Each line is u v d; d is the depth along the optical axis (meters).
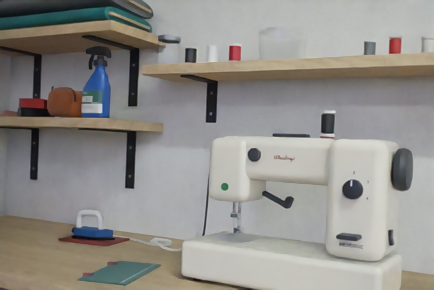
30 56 1.800
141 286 1.002
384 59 1.094
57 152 1.737
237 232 1.095
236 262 0.996
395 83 1.239
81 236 1.423
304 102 1.343
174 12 1.529
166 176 1.536
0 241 1.376
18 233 1.498
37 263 1.152
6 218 1.761
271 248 1.007
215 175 1.067
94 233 1.409
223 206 1.448
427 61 1.055
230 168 1.051
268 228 1.385
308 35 1.340
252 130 1.409
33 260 1.179
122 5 1.419
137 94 1.583
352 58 1.125
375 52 1.261
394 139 1.239
